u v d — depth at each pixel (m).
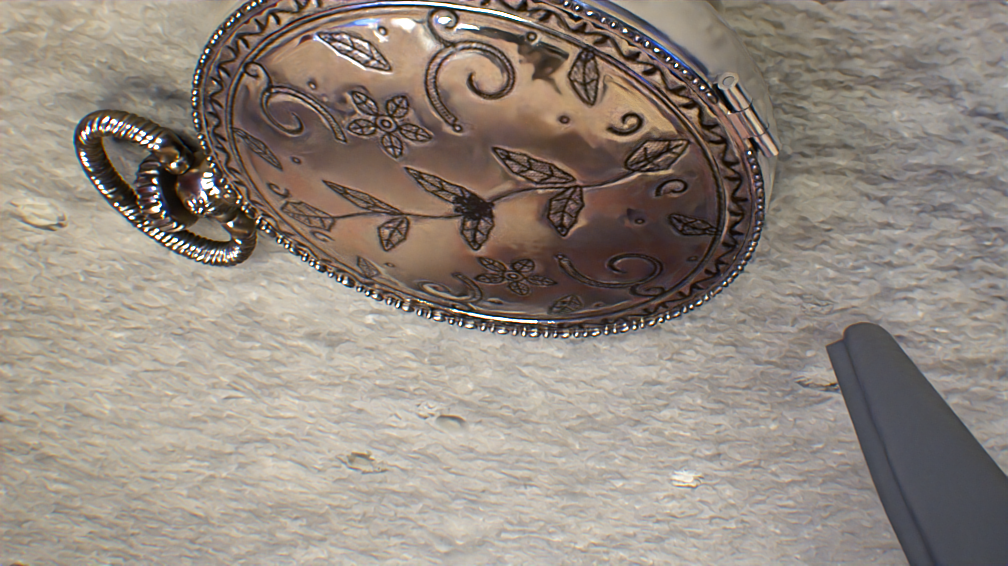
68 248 0.195
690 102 0.148
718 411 0.200
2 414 0.222
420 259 0.166
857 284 0.181
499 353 0.198
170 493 0.230
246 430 0.216
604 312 0.171
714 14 0.150
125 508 0.234
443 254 0.164
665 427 0.203
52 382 0.215
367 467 0.218
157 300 0.200
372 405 0.209
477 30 0.145
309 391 0.208
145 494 0.231
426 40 0.146
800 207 0.173
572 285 0.166
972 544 0.085
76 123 0.180
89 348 0.208
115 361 0.210
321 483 0.223
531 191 0.155
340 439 0.215
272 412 0.213
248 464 0.222
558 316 0.173
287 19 0.149
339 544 0.233
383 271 0.171
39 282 0.200
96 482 0.230
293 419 0.213
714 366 0.194
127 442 0.222
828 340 0.188
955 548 0.085
